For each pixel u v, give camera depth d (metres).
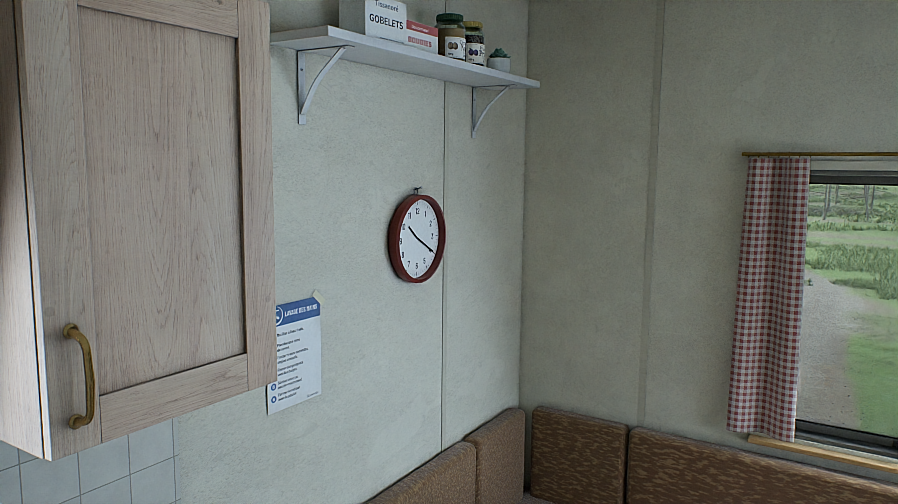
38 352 0.884
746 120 2.301
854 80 2.122
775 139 2.259
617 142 2.548
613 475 2.600
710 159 2.376
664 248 2.493
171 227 1.032
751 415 2.362
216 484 1.529
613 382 2.653
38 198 0.855
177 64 1.019
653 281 2.528
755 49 2.264
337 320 1.843
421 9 2.067
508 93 2.598
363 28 1.633
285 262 1.660
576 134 2.632
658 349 2.543
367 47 1.584
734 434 2.426
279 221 1.633
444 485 2.236
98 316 0.943
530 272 2.799
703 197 2.401
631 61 2.490
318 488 1.828
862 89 2.113
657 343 2.543
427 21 2.100
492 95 2.491
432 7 2.117
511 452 2.667
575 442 2.673
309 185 1.711
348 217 1.849
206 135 1.073
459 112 2.302
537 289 2.790
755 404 2.359
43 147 0.856
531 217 2.772
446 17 1.979
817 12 2.158
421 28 1.846
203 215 1.080
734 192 2.344
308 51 1.631
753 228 2.267
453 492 2.292
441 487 2.221
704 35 2.346
